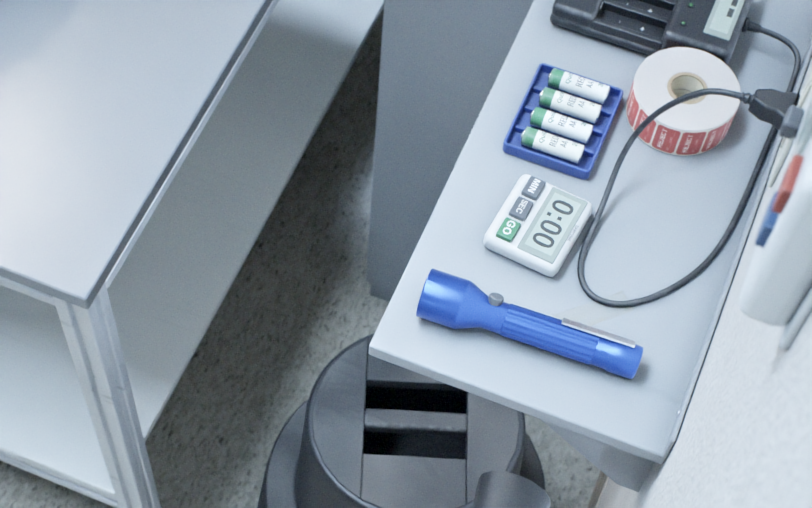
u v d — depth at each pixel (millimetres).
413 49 1671
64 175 1374
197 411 2108
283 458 1854
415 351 1009
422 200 1925
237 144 2042
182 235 1970
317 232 2255
